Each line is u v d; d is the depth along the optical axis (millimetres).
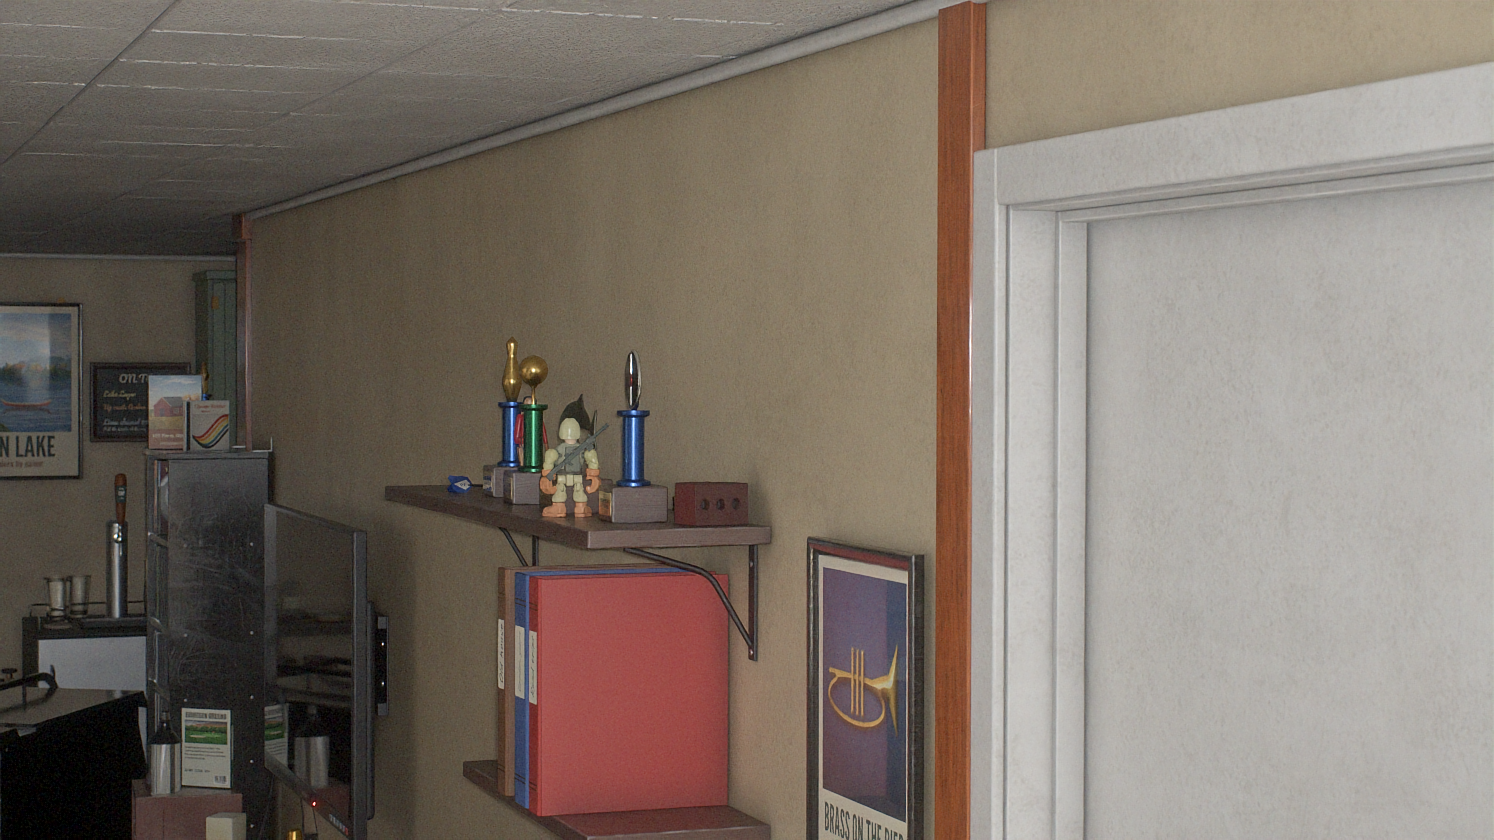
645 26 2909
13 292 9227
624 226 3686
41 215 6842
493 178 4375
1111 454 2496
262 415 6548
